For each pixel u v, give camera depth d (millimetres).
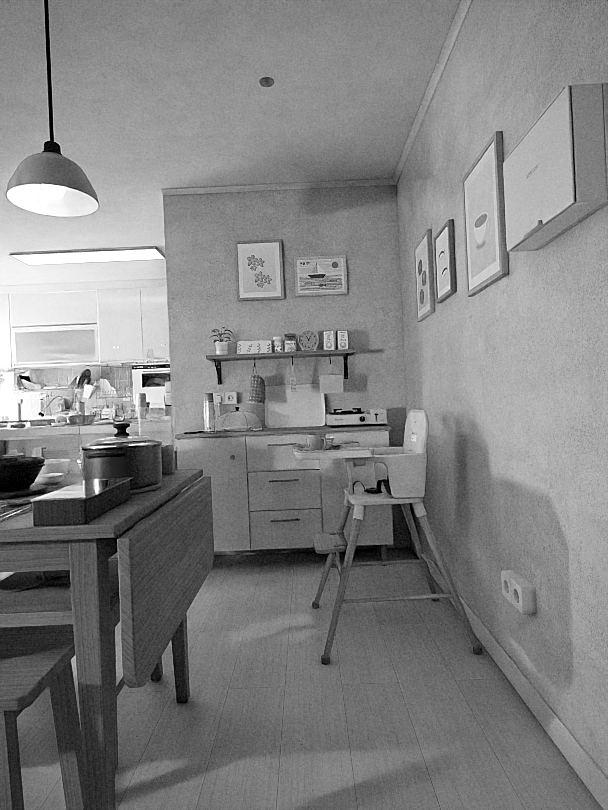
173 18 1829
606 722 1135
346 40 1977
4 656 1073
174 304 3262
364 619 2202
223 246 3261
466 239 1881
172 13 1805
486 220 1676
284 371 3254
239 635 2100
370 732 1451
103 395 5308
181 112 2412
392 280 3250
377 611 2280
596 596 1153
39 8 1758
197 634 2126
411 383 3055
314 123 2556
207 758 1373
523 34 1395
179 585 1263
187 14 1813
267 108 2409
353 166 3042
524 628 1558
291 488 2859
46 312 5442
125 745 1440
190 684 1744
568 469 1253
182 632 1628
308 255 3256
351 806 1189
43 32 1869
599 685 1157
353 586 2600
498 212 1564
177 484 1396
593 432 1137
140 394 3701
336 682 1717
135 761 1373
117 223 3803
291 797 1224
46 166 1251
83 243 4220
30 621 1347
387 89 2301
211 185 3220
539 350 1380
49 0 1726
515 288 1518
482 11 1684
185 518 1353
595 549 1149
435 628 2088
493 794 1207
